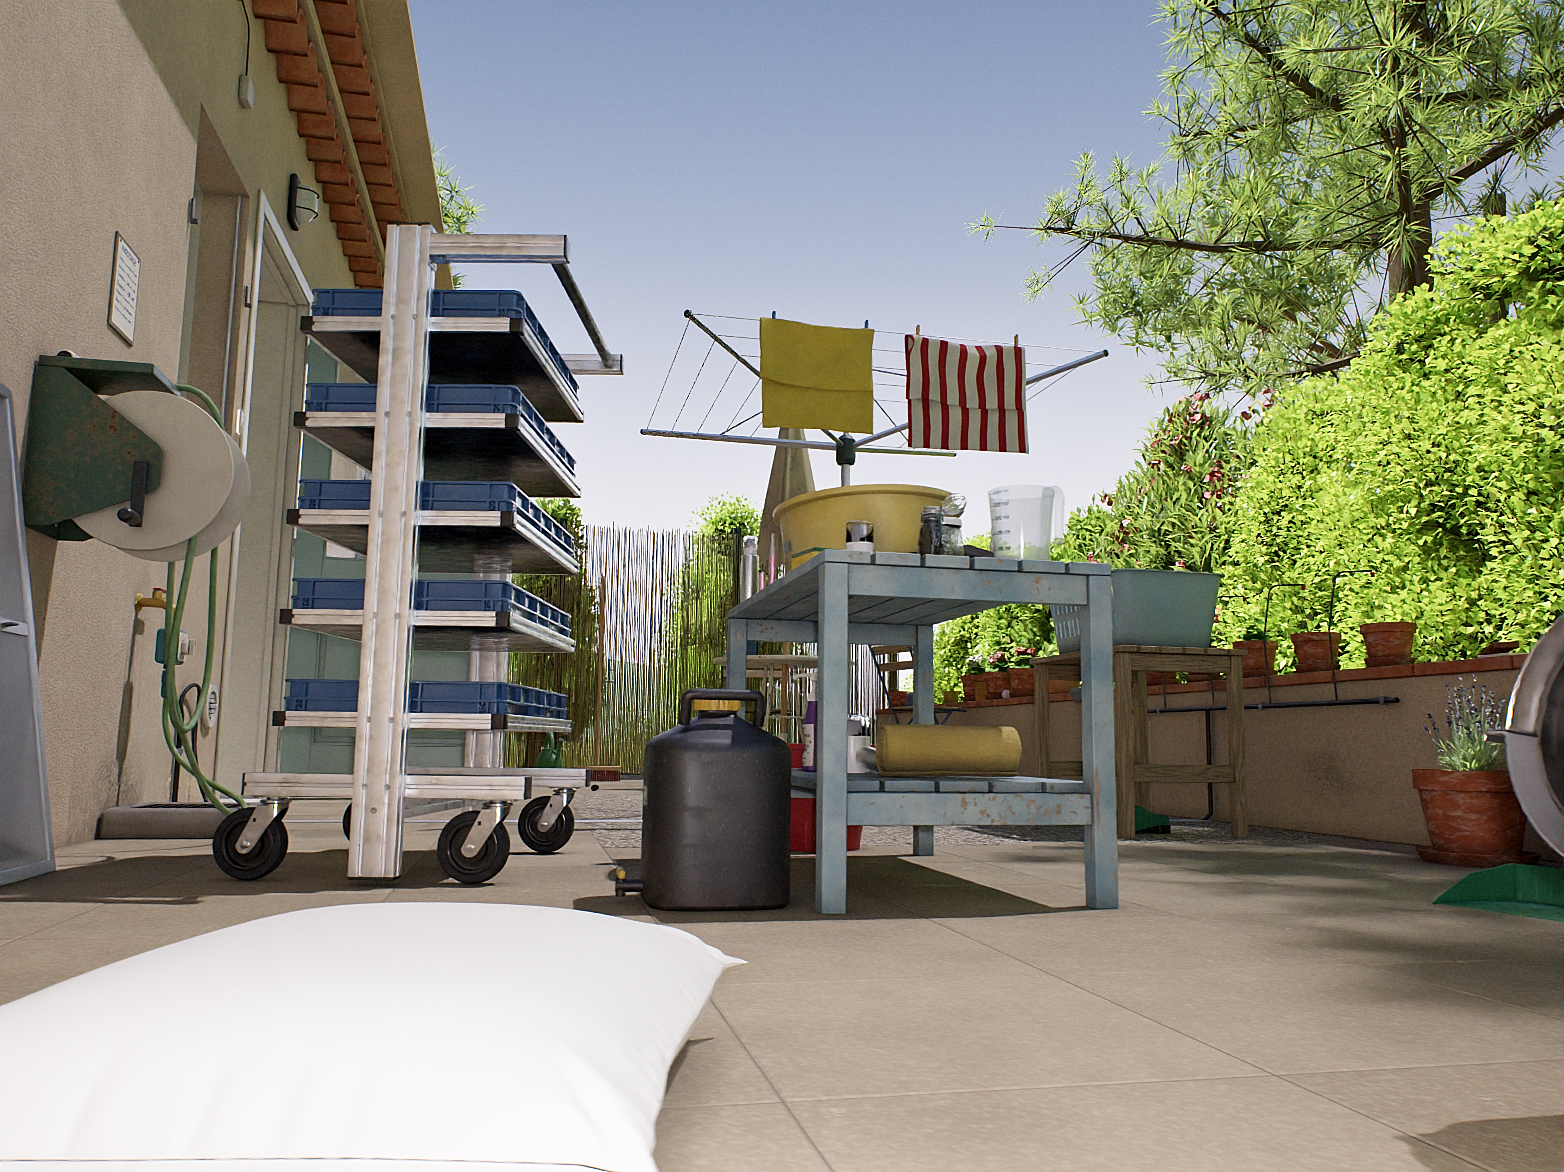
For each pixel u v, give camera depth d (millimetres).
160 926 1541
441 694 2082
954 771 2015
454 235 2131
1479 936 1612
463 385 2146
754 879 1764
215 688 3740
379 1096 548
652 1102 598
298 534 4838
